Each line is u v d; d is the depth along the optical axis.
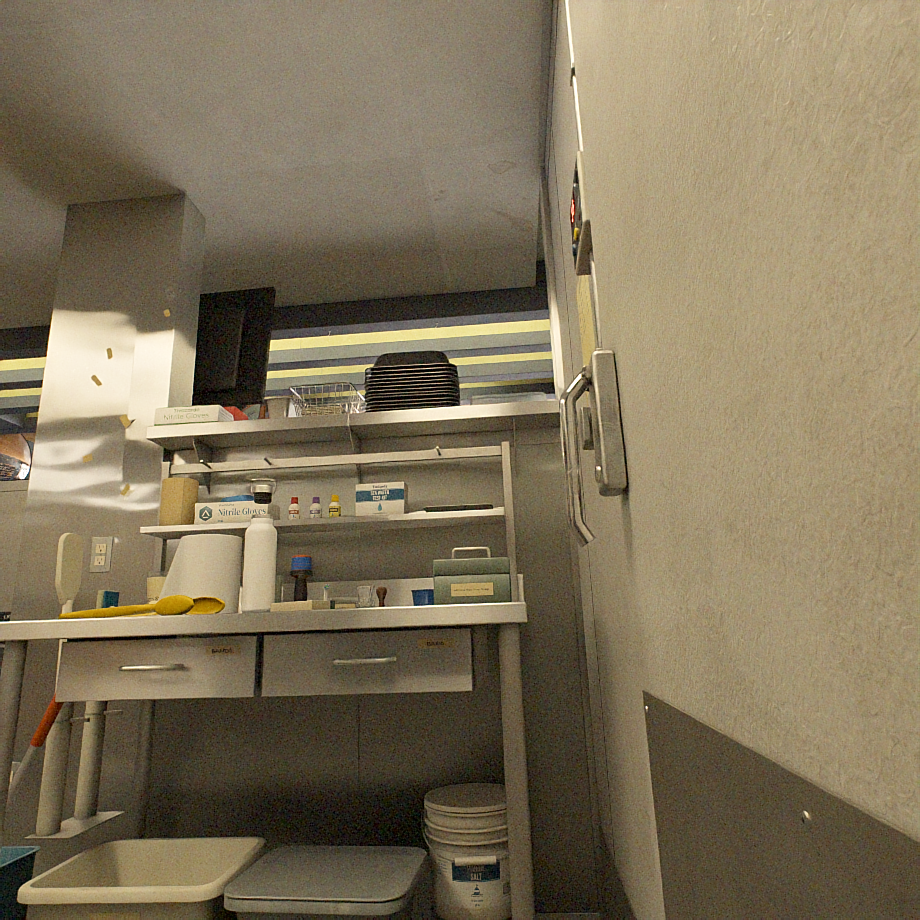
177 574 1.628
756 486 0.362
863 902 0.266
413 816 1.828
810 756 0.313
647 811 1.019
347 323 3.205
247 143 2.170
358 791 1.860
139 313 2.289
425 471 2.081
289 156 2.236
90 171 2.274
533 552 1.982
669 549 0.578
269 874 1.390
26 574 2.082
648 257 0.594
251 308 2.595
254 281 3.023
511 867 1.187
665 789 0.646
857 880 0.270
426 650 1.344
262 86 1.946
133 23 1.732
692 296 0.463
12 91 1.932
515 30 1.792
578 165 1.065
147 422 2.178
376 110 2.051
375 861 1.445
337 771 1.878
